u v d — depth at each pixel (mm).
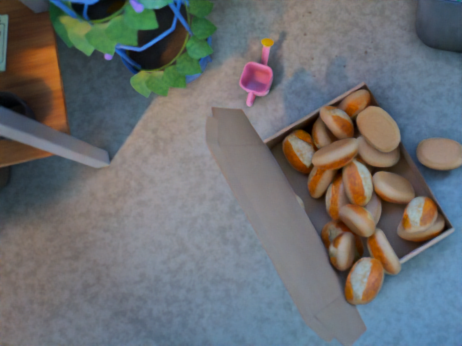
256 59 2066
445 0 1585
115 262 1947
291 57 2068
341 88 2051
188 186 1990
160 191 1987
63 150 1704
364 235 1822
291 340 1910
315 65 2064
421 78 2059
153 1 1384
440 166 1952
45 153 1726
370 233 1817
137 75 1829
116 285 1934
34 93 1756
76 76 2051
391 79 2058
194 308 1924
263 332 1913
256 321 1919
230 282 1939
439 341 1913
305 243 1765
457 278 1947
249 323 1918
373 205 1930
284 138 2002
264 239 1548
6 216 1969
